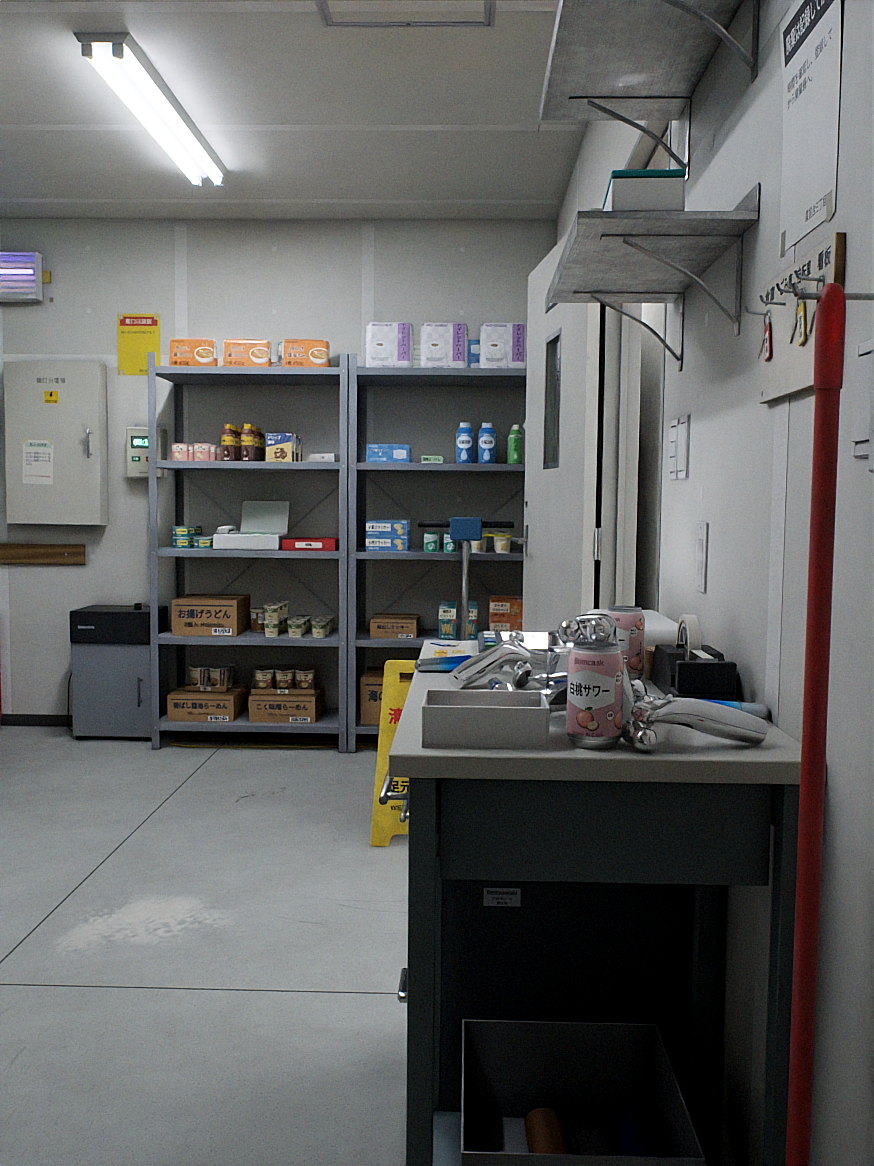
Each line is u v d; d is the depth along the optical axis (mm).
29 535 5113
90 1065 2074
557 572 3497
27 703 5178
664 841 1217
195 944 2646
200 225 4974
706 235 1560
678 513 2011
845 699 1116
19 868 3179
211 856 3304
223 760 4533
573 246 1636
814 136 1235
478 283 4958
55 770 4336
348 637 4656
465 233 4942
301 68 3233
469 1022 1597
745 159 1551
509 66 3202
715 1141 1658
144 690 4851
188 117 3640
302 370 4574
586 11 1609
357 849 3386
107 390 5047
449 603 4829
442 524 4489
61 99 3503
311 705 4755
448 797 1220
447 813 1221
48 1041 2165
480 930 1680
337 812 3789
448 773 1181
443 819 1222
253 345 4677
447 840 1224
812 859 1011
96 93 3448
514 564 5057
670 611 2078
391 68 3226
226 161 4123
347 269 4970
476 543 4668
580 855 1221
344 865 3235
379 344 4670
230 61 3187
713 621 1716
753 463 1487
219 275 4989
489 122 3673
